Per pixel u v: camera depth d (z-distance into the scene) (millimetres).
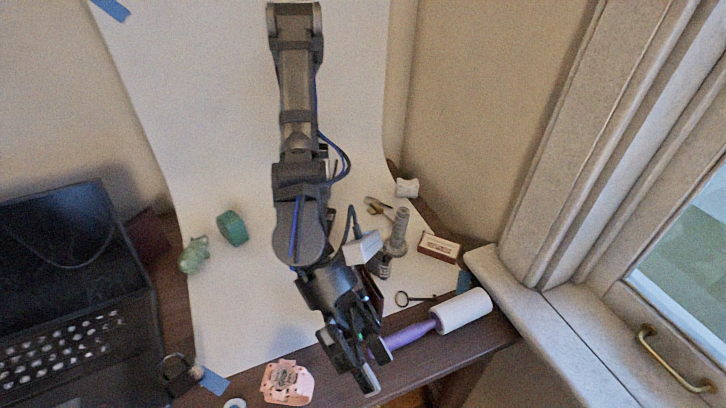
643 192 532
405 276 745
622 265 607
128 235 684
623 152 469
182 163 792
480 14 632
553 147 534
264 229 829
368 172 954
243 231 775
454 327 641
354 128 909
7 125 645
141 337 631
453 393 861
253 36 688
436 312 642
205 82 706
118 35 608
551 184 555
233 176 854
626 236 587
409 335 622
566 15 491
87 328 641
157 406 555
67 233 603
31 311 621
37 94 633
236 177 858
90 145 717
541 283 665
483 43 643
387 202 898
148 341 626
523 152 623
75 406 553
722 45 399
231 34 671
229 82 723
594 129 470
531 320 630
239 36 679
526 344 751
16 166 690
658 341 585
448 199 881
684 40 382
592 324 627
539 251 620
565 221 556
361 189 928
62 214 591
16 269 591
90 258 631
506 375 848
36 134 670
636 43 401
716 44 394
